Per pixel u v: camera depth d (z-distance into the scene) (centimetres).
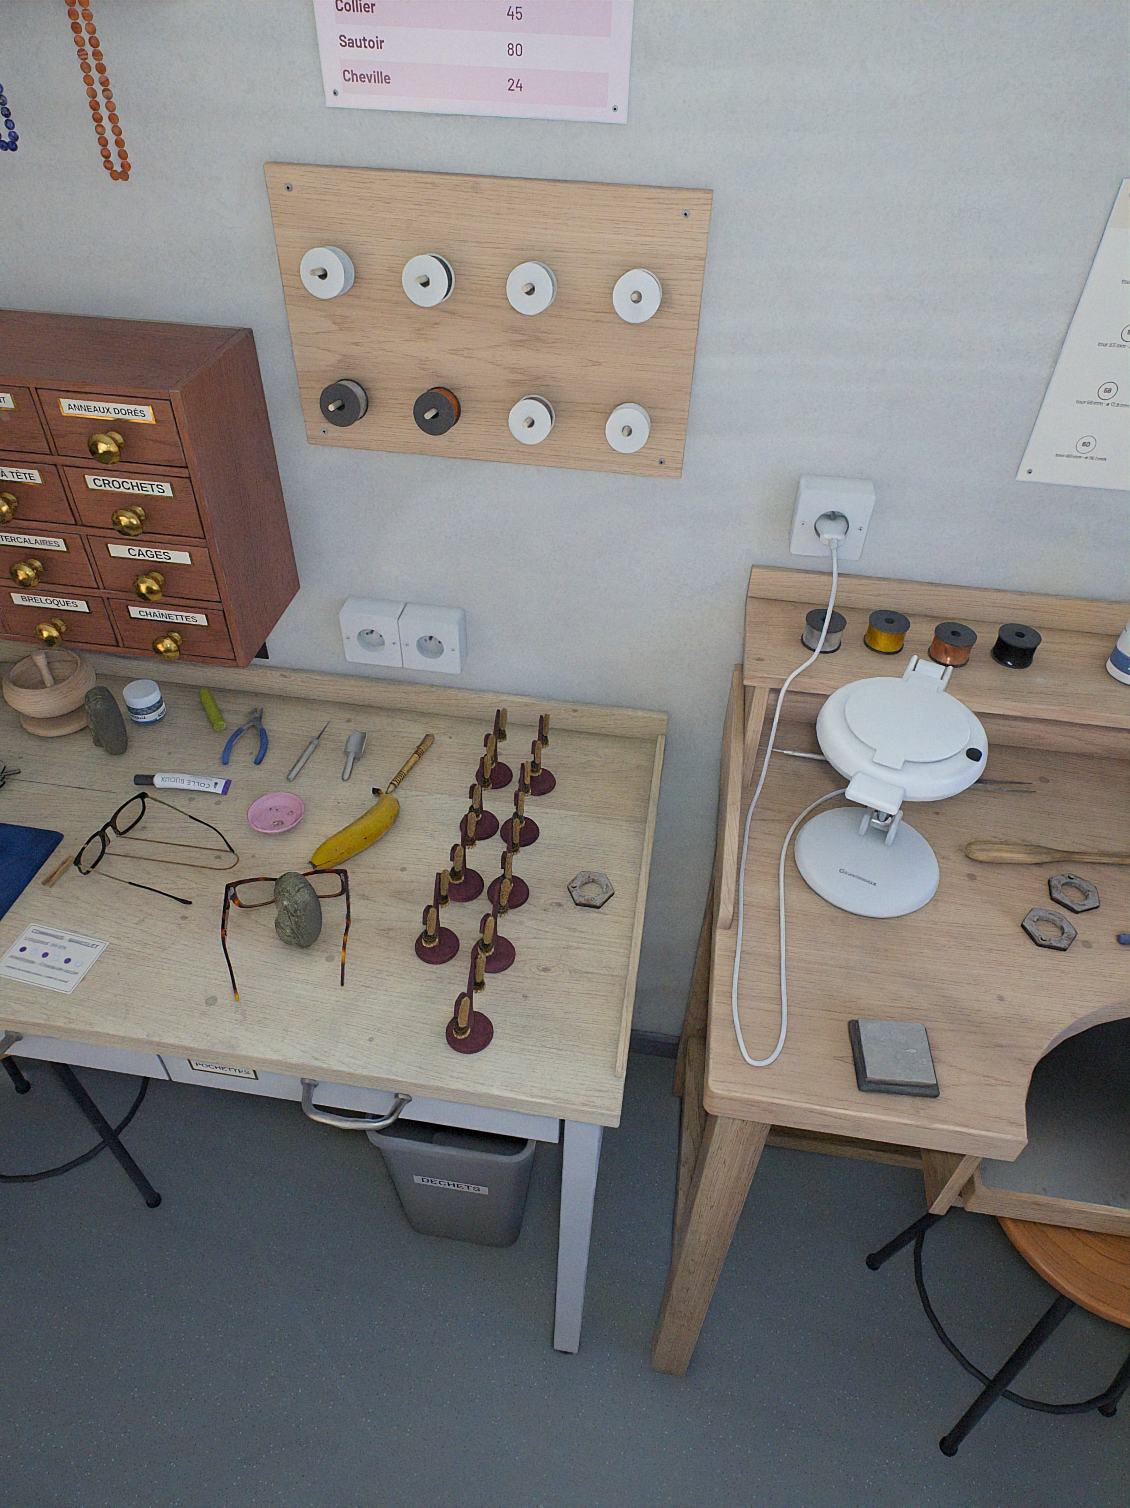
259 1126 186.6
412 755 136.9
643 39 88.8
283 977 110.2
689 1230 120.0
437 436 115.8
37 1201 175.1
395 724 143.4
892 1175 182.5
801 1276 168.9
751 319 103.3
